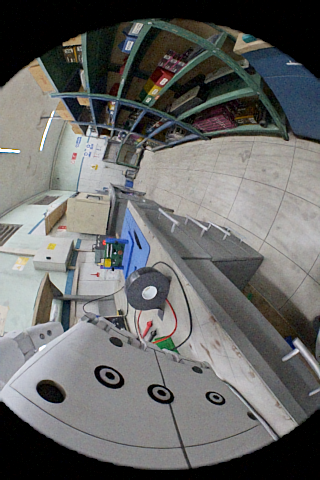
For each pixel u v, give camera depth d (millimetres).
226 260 403
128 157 3877
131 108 1292
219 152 1090
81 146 2980
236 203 963
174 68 260
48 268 837
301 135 322
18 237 931
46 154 2138
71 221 1315
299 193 488
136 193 2966
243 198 900
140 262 387
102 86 598
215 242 497
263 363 81
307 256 456
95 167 3617
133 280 203
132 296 208
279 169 589
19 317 385
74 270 1001
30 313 467
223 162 1058
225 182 1057
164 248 281
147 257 343
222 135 1018
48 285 586
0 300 341
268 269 700
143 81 629
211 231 652
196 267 278
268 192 701
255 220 813
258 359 88
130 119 1178
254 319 170
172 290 234
